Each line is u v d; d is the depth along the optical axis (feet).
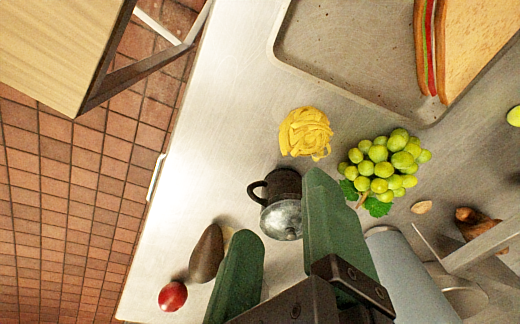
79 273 6.616
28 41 1.033
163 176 1.205
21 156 4.500
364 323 0.246
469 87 0.904
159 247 1.518
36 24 0.999
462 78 0.794
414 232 1.497
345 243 0.320
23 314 7.651
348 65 0.923
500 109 1.049
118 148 4.451
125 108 4.023
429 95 0.998
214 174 1.206
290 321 0.228
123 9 0.994
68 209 5.287
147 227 1.412
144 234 1.446
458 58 0.758
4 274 6.485
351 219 0.389
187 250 1.541
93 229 5.658
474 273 1.190
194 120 1.040
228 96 0.985
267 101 1.001
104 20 0.992
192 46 3.316
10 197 5.048
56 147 4.409
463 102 1.025
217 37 0.863
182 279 1.727
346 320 0.263
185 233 1.449
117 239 5.882
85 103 1.228
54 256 6.168
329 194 0.398
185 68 3.697
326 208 0.359
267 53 0.819
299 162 1.178
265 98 0.994
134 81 1.783
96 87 1.241
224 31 0.852
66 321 8.050
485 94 1.009
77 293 7.166
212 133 1.078
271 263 1.642
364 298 0.263
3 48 1.048
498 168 1.228
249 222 1.407
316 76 0.872
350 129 1.083
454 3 0.678
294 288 0.251
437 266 1.585
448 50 0.744
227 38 0.865
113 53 1.173
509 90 1.003
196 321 2.097
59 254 6.131
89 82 1.129
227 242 1.505
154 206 1.318
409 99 1.005
